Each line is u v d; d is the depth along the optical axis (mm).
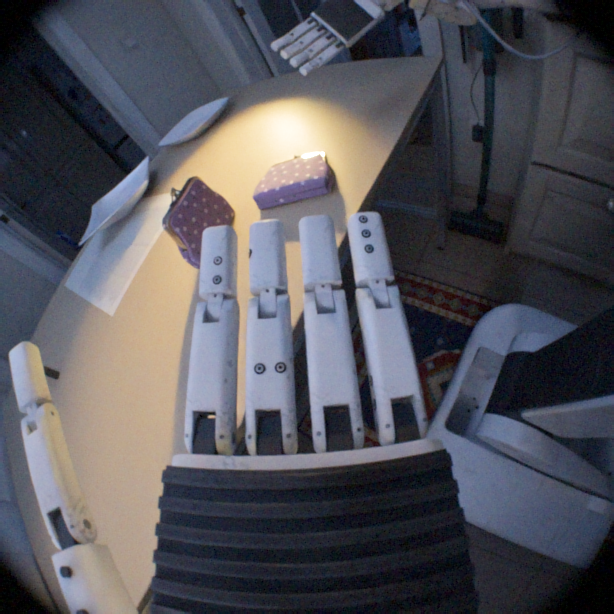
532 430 299
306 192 342
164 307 369
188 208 322
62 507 53
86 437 320
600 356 168
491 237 1018
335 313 92
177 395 290
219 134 626
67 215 2053
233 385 87
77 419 346
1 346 831
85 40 653
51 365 464
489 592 465
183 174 580
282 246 103
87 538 51
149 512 231
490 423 355
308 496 54
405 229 1234
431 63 459
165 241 456
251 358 86
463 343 905
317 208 341
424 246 1155
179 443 260
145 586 184
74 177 1973
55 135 1649
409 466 55
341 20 270
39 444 63
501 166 919
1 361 805
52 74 1258
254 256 101
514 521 350
